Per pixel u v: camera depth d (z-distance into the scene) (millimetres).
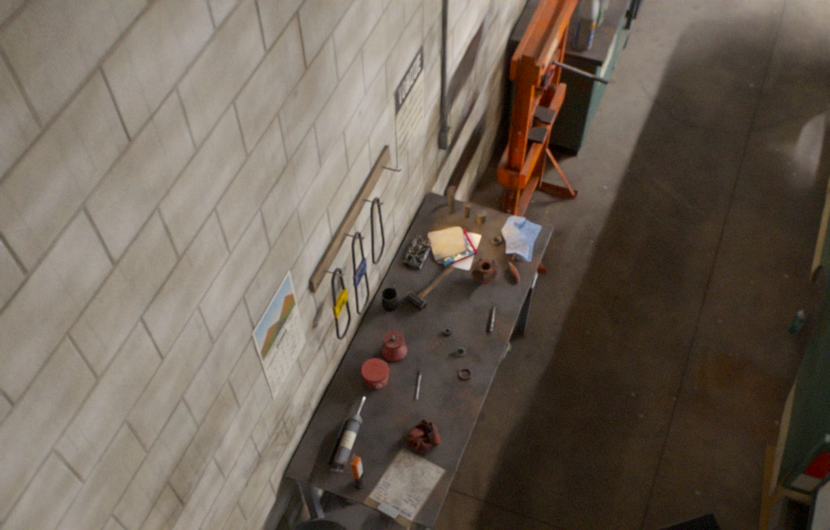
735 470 4564
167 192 2040
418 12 3352
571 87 5201
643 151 5748
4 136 1480
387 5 3019
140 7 1717
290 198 2743
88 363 1952
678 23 6409
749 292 5153
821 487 3643
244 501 3251
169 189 2044
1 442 1742
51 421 1885
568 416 4736
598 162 5700
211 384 2626
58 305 1774
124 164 1837
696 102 5981
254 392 2987
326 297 3402
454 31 3917
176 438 2510
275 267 2807
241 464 3090
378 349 3892
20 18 1430
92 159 1727
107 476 2197
